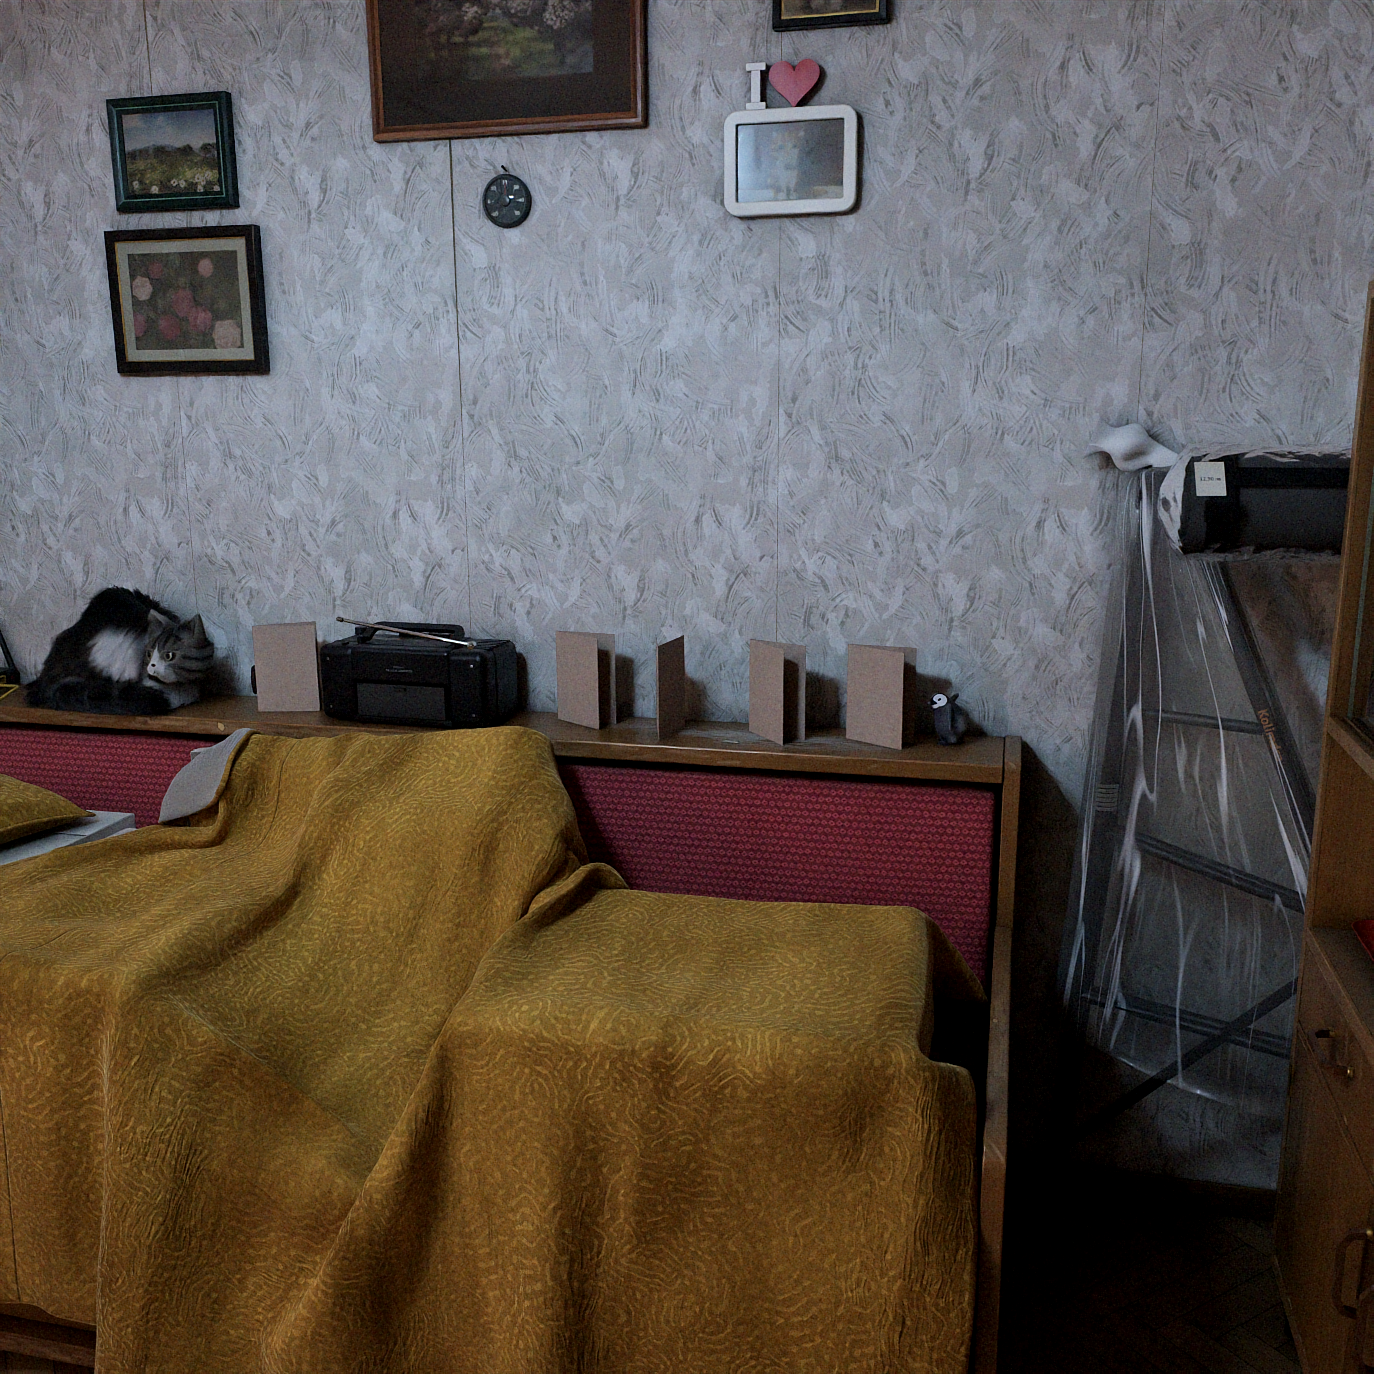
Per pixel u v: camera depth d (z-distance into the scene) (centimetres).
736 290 197.1
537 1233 141.3
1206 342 182.7
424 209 206.3
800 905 171.3
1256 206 177.7
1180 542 166.6
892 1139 133.2
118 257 219.6
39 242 224.2
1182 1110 206.8
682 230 197.2
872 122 187.4
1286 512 156.6
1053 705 198.4
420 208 206.4
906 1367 135.1
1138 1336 181.1
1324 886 161.4
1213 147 177.5
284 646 216.8
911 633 201.5
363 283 211.4
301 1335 145.8
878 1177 134.1
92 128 217.3
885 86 186.0
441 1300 148.5
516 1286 143.5
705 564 207.2
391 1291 146.7
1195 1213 208.7
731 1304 139.2
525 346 206.9
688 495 205.5
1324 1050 151.9
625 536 209.5
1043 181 183.5
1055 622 195.8
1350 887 160.7
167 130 212.8
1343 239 176.0
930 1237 132.7
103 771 222.5
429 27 198.9
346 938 175.3
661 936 163.1
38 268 225.3
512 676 212.6
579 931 164.5
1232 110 176.0
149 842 193.5
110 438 228.8
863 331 193.8
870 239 190.8
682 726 207.0
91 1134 156.5
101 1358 153.2
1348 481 152.9
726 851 196.6
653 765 203.3
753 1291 138.3
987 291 188.4
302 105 207.6
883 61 185.4
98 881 184.1
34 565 238.2
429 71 200.3
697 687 211.8
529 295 205.1
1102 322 185.5
